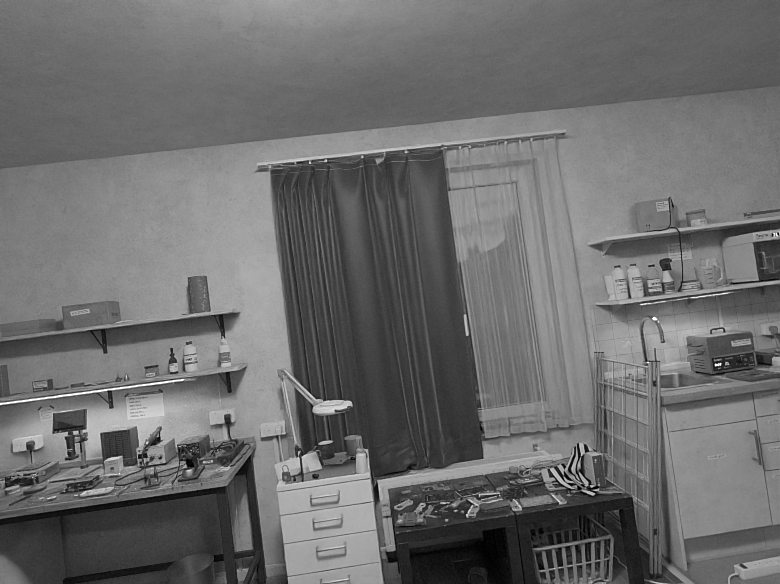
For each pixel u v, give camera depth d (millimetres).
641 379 2842
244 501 2834
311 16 1783
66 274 2835
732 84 2985
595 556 2491
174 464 2558
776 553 2415
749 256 2830
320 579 2235
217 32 1807
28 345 2807
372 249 2853
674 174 3050
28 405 2794
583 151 3025
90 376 2818
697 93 3062
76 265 2840
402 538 2178
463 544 2875
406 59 2180
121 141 2674
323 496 2215
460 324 2872
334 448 2767
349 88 2391
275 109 2520
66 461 2792
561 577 2387
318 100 2479
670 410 2393
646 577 2356
